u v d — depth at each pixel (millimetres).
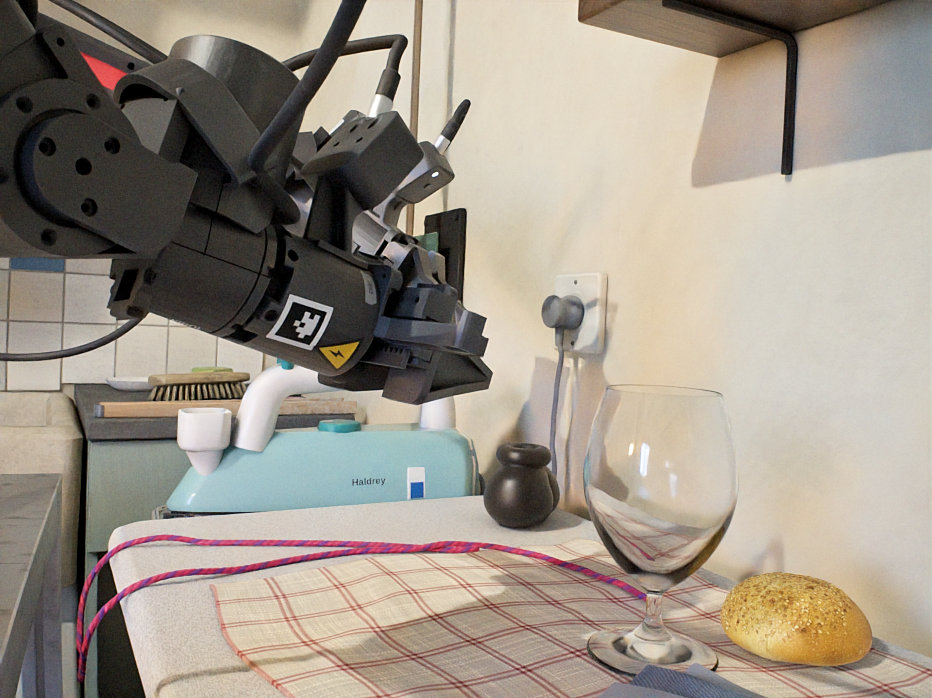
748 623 415
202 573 503
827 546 587
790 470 618
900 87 545
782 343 628
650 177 770
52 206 264
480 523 670
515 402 976
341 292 370
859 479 566
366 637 420
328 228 392
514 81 1002
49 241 271
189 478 714
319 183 388
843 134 585
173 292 326
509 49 1016
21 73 265
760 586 428
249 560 547
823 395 594
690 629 456
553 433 847
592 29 861
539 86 951
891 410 546
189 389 1517
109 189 279
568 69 898
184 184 303
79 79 278
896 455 541
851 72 580
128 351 1726
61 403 1481
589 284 831
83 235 280
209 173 326
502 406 1003
